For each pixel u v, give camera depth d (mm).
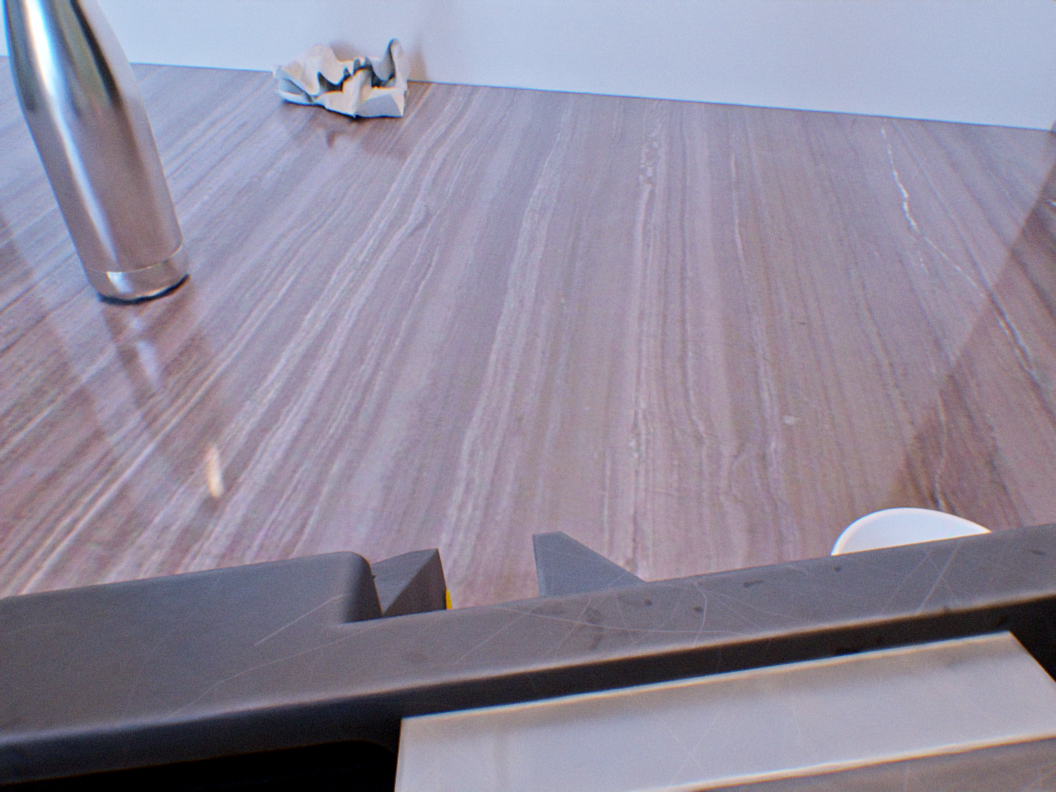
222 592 60
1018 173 751
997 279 600
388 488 421
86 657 55
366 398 476
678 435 458
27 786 55
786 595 52
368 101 785
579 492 422
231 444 443
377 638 53
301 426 456
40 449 436
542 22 837
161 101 836
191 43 902
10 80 878
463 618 54
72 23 434
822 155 769
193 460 433
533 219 653
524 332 531
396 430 455
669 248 622
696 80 856
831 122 836
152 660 54
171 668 53
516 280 581
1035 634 50
